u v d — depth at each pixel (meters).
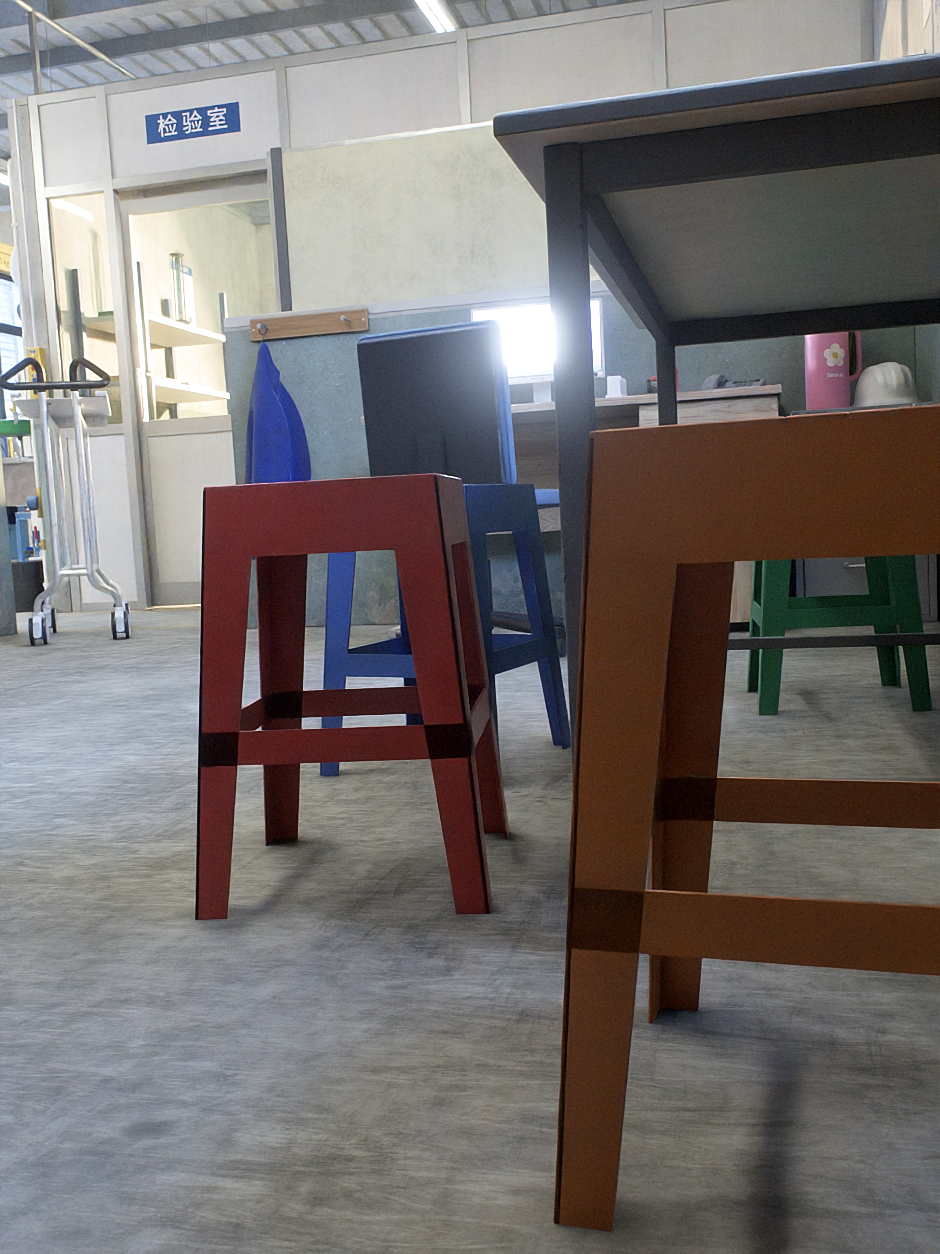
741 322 2.063
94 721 2.613
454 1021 0.971
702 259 1.558
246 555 1.241
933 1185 0.707
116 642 4.439
